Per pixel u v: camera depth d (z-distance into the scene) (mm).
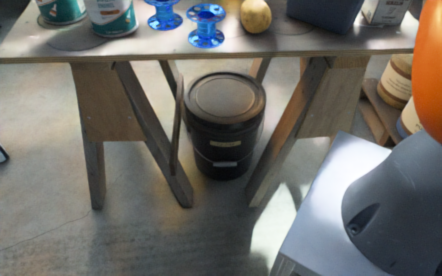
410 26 822
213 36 734
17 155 1424
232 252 1164
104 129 907
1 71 1814
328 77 807
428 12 405
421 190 491
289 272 651
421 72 389
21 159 1411
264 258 1154
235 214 1266
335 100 872
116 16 706
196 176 1381
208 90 1202
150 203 1287
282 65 1939
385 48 750
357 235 615
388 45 758
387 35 789
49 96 1688
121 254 1147
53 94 1700
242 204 1297
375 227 580
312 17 795
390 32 799
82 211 1254
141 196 1307
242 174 1385
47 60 693
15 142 1473
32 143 1473
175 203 1290
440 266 591
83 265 1117
